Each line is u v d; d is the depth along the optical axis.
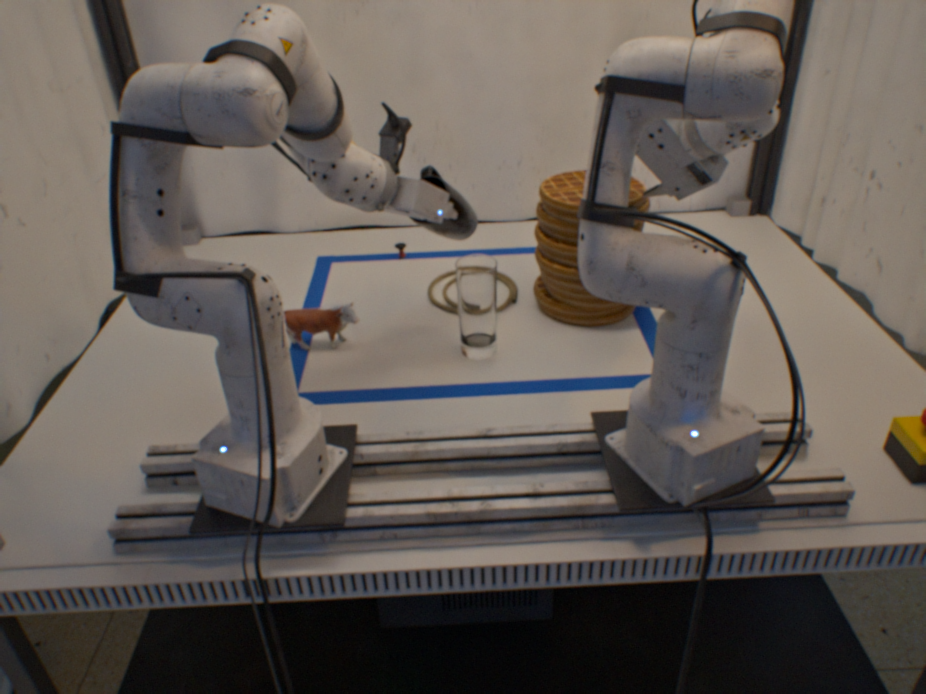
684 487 0.809
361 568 0.826
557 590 1.417
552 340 1.211
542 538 0.848
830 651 1.282
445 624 1.361
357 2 1.411
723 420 0.828
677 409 0.817
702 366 0.781
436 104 1.505
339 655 1.318
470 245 1.543
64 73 1.261
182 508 0.860
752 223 1.574
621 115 0.738
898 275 1.162
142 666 1.317
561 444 0.931
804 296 1.298
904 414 1.009
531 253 1.496
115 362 1.213
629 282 0.761
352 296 1.373
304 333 1.265
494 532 0.856
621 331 1.225
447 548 0.845
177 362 1.205
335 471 0.894
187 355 1.222
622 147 0.749
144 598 0.837
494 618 1.356
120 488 0.952
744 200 1.593
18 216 1.087
